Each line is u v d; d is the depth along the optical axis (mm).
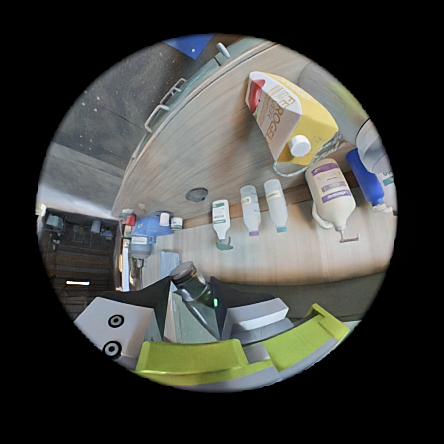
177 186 513
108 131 814
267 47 76
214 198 656
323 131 71
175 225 942
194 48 340
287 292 377
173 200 653
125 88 497
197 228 939
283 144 99
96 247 5588
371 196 195
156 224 921
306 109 63
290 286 433
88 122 621
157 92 614
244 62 107
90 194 1952
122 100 582
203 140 289
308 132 77
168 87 595
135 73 417
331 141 225
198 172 428
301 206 512
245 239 668
